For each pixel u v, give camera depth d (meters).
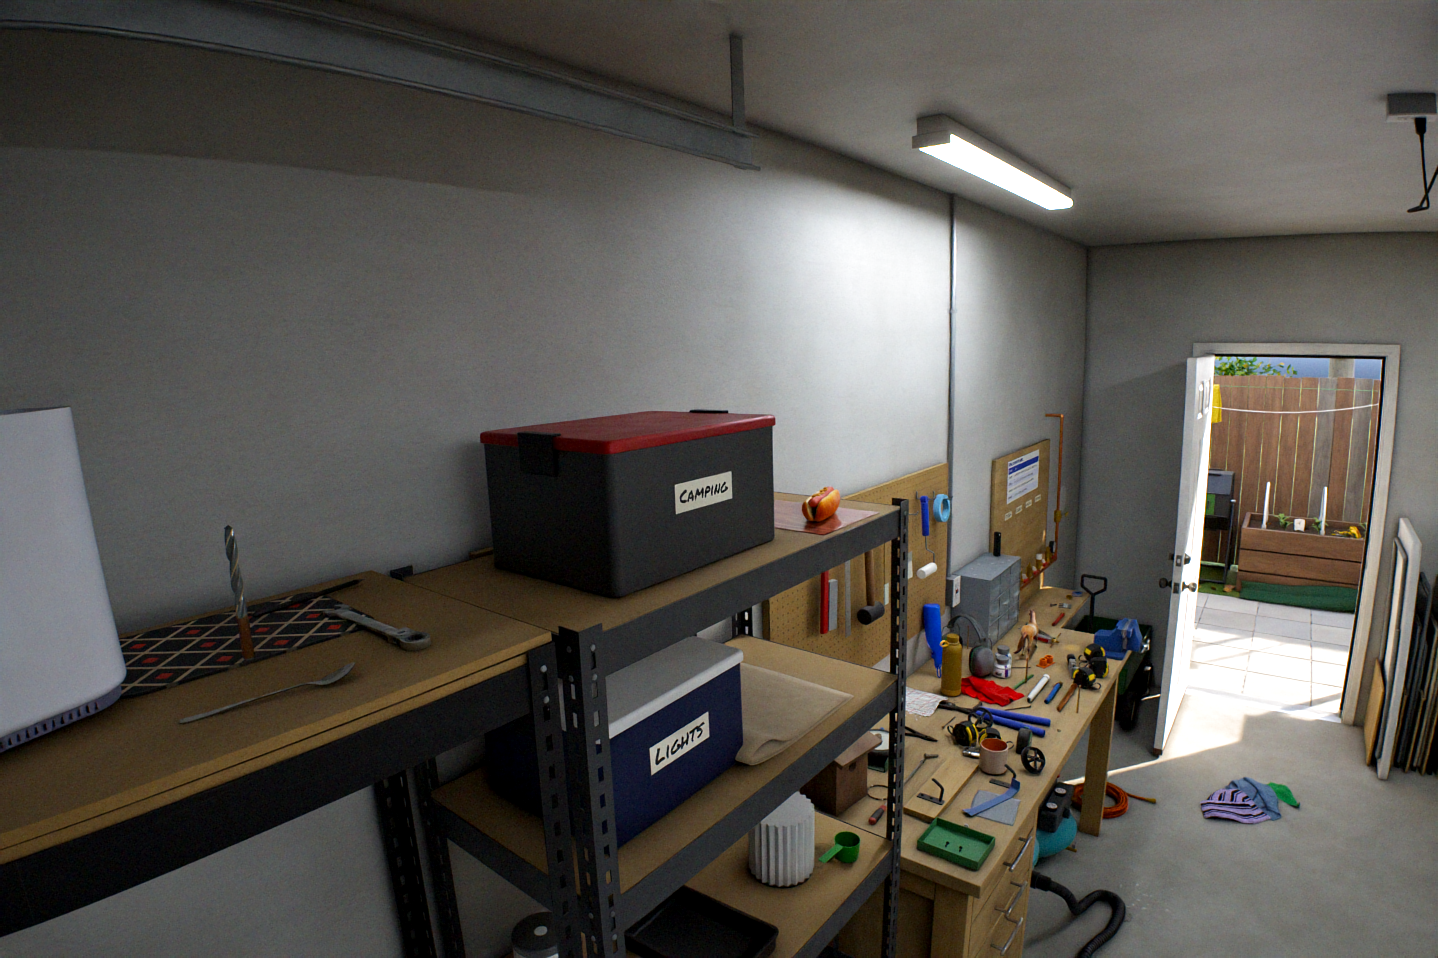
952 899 1.799
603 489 1.036
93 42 0.816
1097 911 2.731
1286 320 3.827
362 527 1.169
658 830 1.147
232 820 0.608
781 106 1.704
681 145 1.206
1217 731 3.959
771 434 1.313
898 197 2.468
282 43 0.729
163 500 0.946
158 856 0.561
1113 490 4.569
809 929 1.467
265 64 0.985
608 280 1.522
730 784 1.265
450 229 1.241
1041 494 3.962
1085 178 2.504
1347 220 3.175
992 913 1.960
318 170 1.063
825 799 2.028
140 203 0.889
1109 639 2.931
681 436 1.124
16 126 0.765
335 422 1.122
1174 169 2.327
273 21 0.719
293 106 1.024
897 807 1.688
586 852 1.098
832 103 1.689
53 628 0.620
